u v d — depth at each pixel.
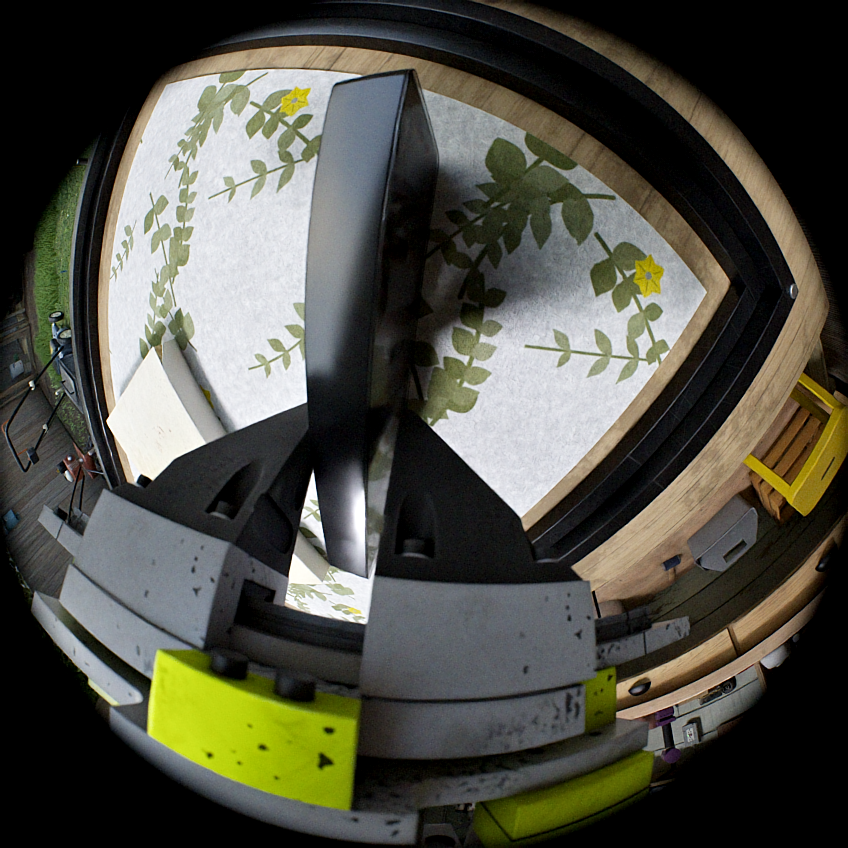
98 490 1.946
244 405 0.145
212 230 0.097
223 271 0.108
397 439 0.081
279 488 0.062
